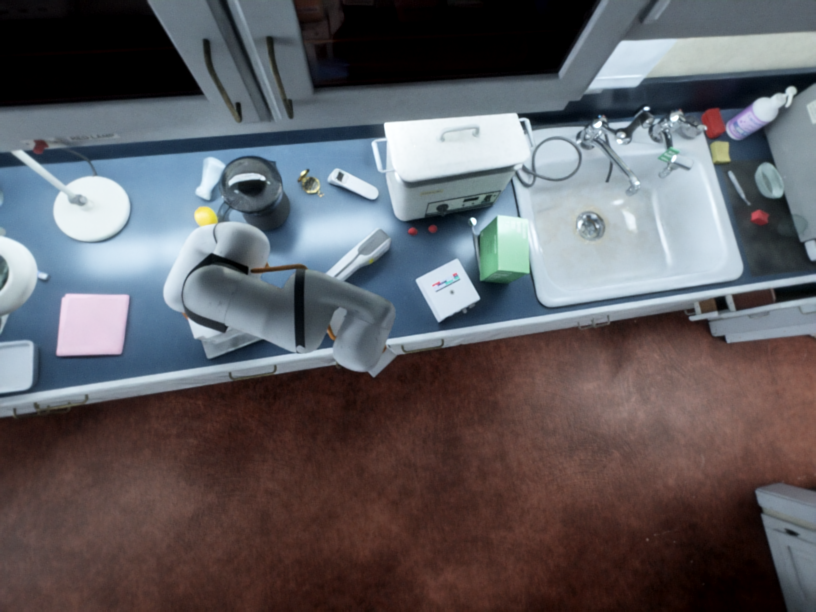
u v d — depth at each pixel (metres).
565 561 1.840
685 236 1.345
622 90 1.131
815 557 1.742
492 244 1.040
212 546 1.687
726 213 1.235
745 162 1.298
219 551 1.687
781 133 1.262
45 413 1.261
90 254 1.016
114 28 0.489
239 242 0.618
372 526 1.772
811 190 1.202
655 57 0.896
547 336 2.019
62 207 1.007
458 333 1.090
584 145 1.210
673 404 2.033
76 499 1.660
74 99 0.507
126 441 1.719
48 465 1.669
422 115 0.661
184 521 1.691
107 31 0.487
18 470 1.654
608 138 1.224
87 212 1.003
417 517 1.800
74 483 1.669
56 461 1.675
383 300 0.598
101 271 1.011
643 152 1.247
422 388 1.902
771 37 1.044
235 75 0.493
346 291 0.568
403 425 1.863
